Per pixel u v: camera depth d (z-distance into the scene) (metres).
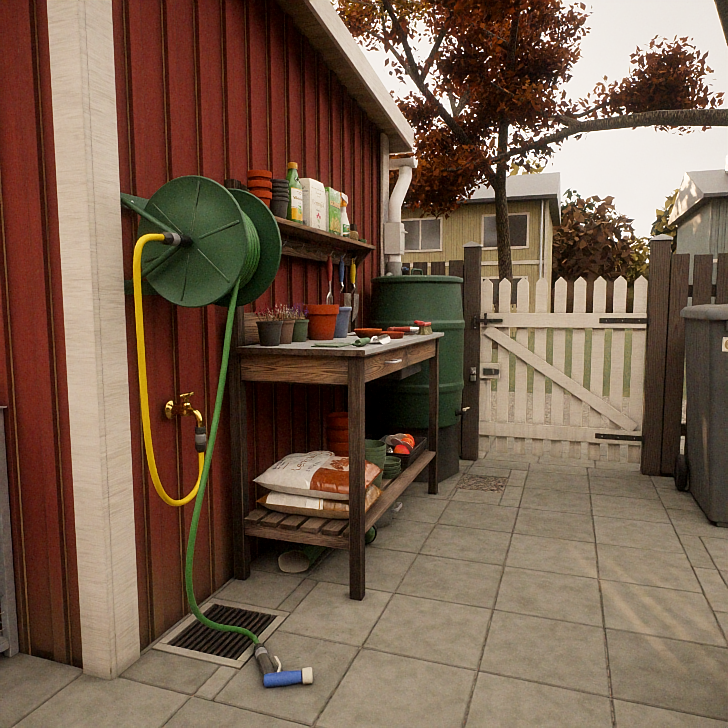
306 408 2.843
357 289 3.240
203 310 2.021
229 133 2.111
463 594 2.073
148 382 1.742
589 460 3.846
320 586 2.134
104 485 1.555
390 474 2.645
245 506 2.168
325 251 2.841
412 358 2.633
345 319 2.622
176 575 1.931
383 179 3.761
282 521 2.164
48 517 1.652
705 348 2.680
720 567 2.277
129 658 1.667
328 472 2.160
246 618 1.928
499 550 2.442
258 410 2.369
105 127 1.523
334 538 2.046
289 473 2.176
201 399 2.034
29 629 1.749
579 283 3.561
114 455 1.588
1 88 1.589
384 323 3.317
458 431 3.871
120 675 1.626
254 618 1.933
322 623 1.886
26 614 1.738
